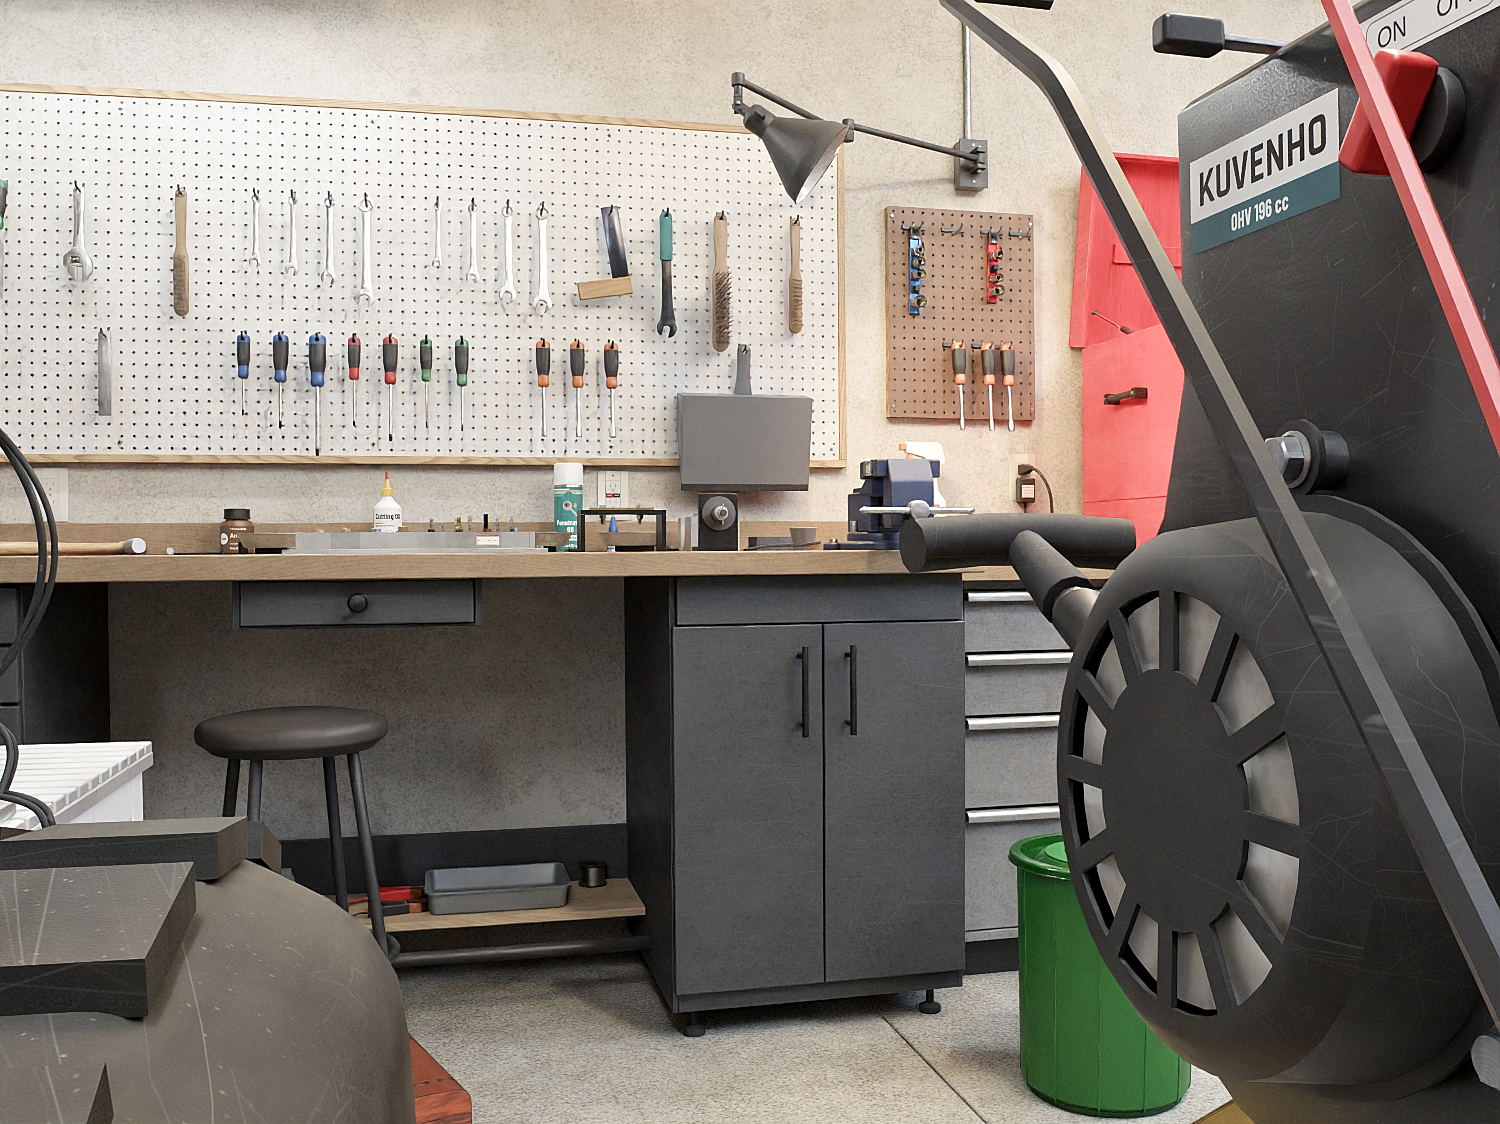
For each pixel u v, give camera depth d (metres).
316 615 2.210
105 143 2.677
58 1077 0.096
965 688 2.707
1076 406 3.230
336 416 2.795
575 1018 2.526
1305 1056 0.253
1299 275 0.311
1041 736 2.749
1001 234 3.143
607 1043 2.395
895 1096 2.149
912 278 3.079
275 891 0.164
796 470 2.975
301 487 2.804
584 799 2.956
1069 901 2.058
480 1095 2.160
